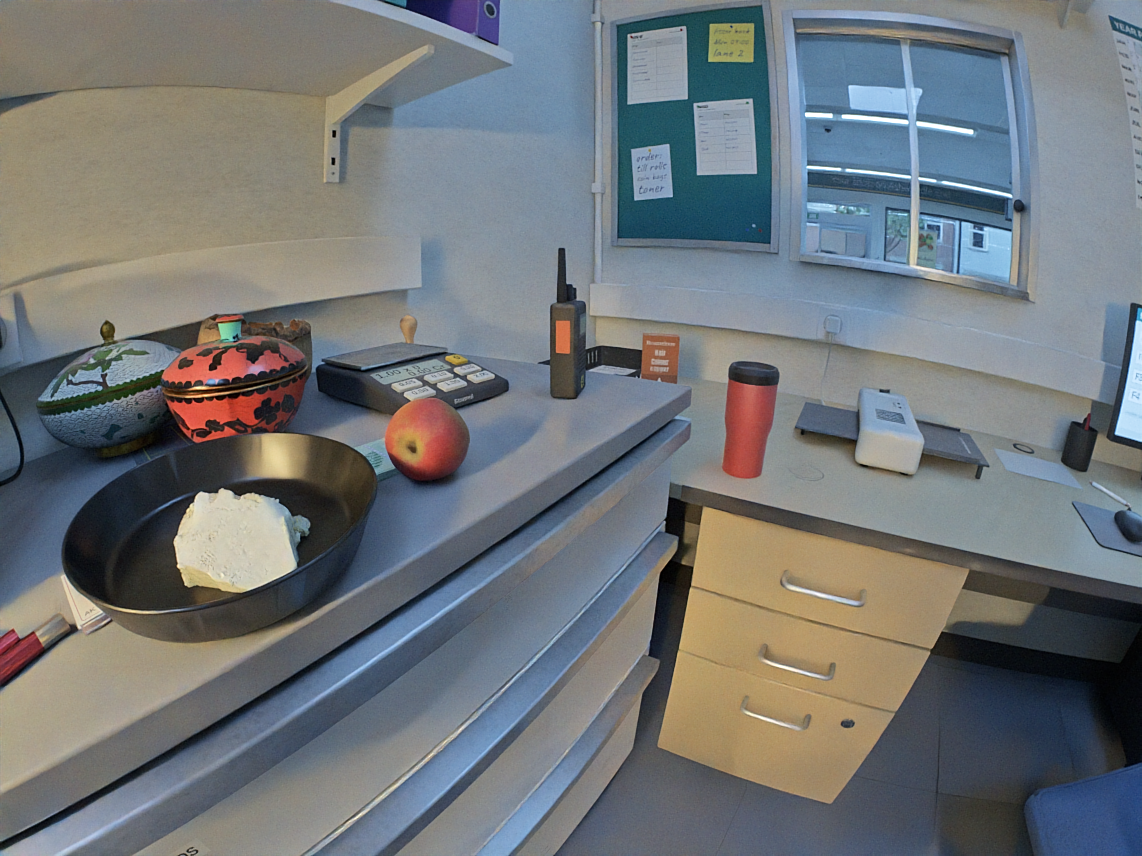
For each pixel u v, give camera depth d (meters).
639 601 0.670
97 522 0.199
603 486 0.426
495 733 0.352
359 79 0.565
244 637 0.182
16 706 0.091
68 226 0.341
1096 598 0.726
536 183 1.128
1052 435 0.814
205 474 0.294
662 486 0.647
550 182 1.173
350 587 0.229
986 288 0.828
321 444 0.320
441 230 0.913
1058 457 0.764
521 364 0.755
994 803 0.589
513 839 0.435
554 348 0.547
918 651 0.567
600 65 1.197
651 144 1.218
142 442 0.397
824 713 0.686
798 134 0.999
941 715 0.905
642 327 1.427
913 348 0.971
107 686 0.128
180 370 0.330
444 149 0.860
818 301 1.120
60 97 0.259
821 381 1.124
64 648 0.137
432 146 0.833
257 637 0.184
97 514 0.202
